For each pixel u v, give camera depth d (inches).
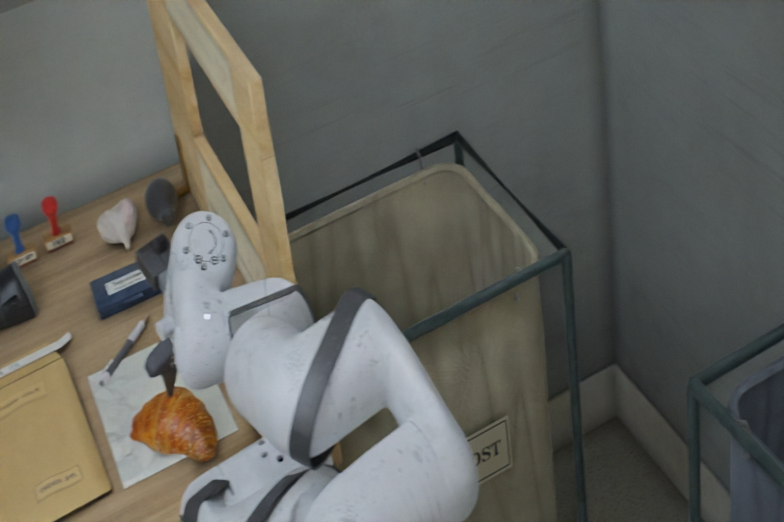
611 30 101.12
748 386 66.57
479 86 99.35
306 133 93.83
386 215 86.90
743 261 91.91
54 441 67.77
